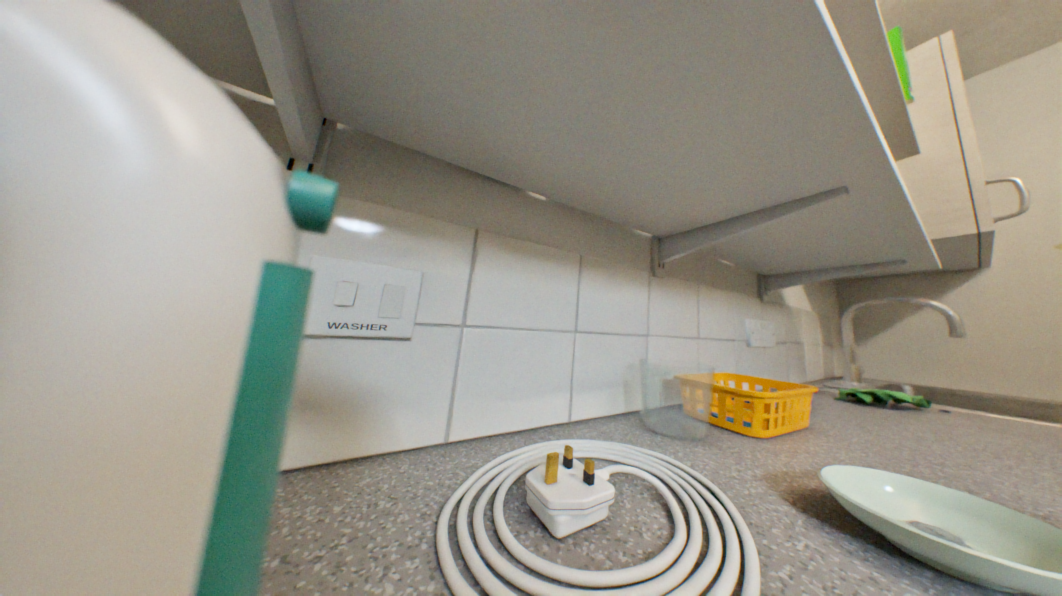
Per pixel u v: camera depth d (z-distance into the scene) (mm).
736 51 157
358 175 249
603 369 378
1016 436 389
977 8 738
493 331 297
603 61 167
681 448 283
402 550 138
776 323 724
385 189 260
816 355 874
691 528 161
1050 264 762
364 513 163
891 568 144
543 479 174
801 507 193
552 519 153
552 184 313
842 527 174
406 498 179
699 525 163
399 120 226
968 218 605
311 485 187
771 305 718
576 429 320
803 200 310
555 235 364
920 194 667
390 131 240
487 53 166
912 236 401
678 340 479
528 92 192
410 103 207
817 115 198
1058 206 767
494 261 307
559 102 199
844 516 186
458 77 183
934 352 894
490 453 248
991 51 842
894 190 286
